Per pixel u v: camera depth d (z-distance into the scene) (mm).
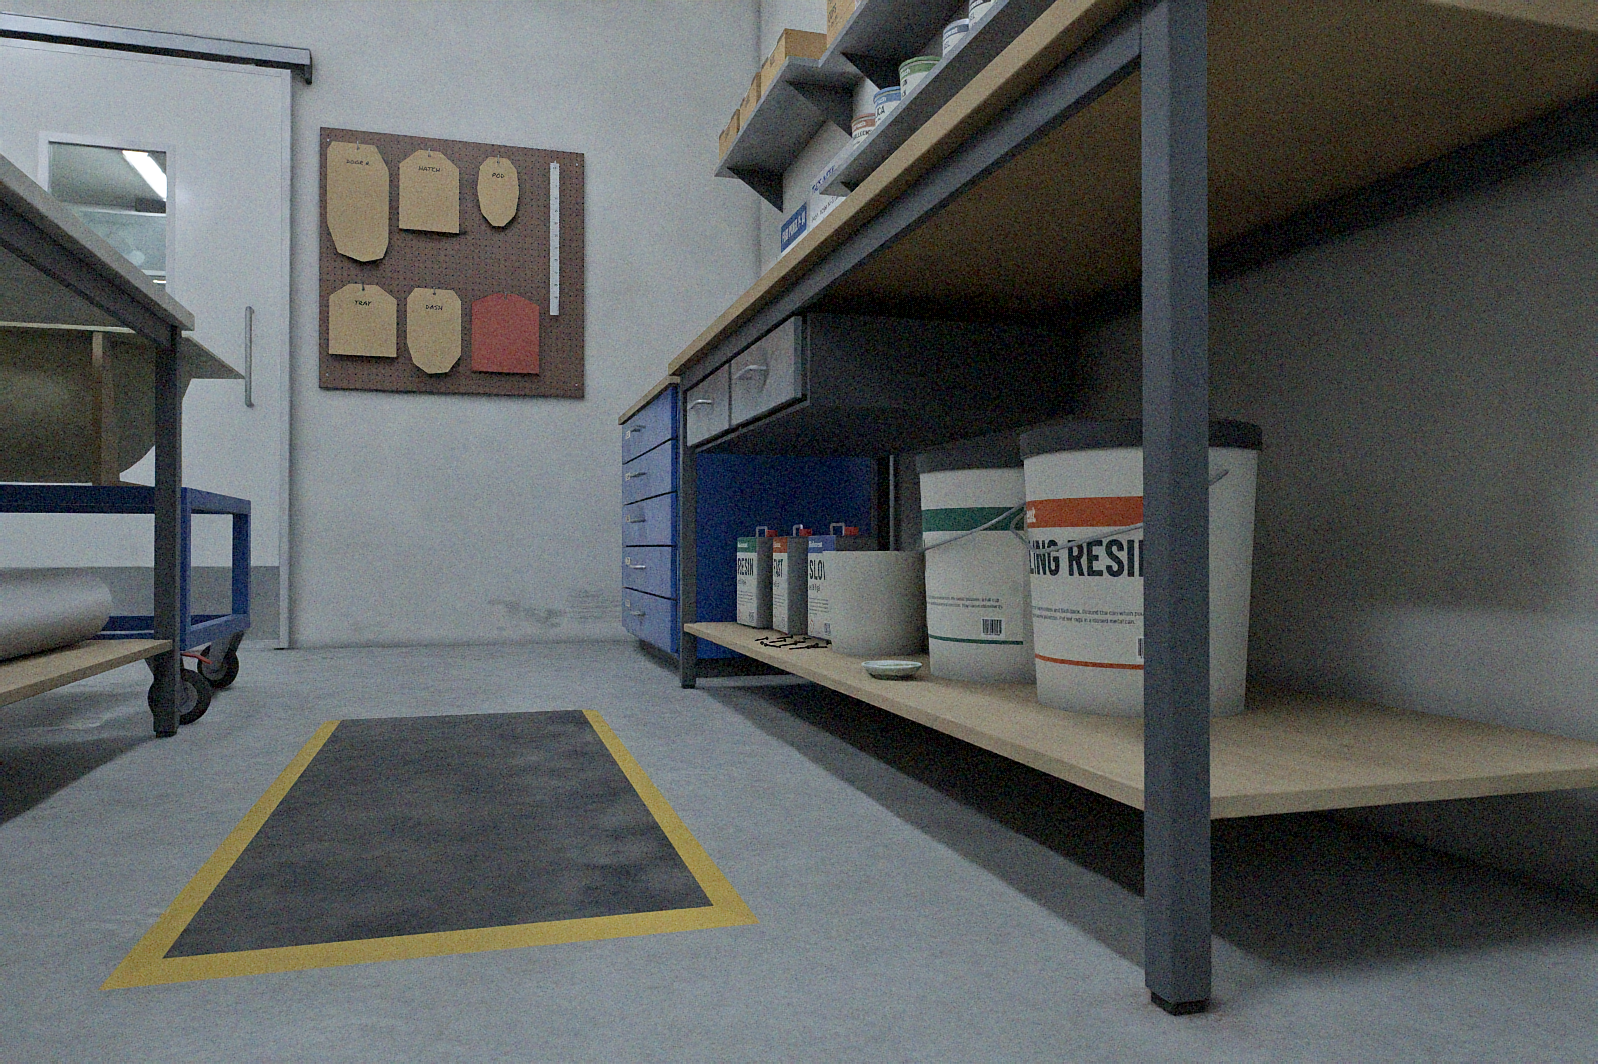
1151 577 902
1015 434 2424
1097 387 2106
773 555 2669
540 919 1084
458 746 2027
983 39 2113
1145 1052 817
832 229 1612
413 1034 847
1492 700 1290
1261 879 1242
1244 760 1042
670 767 1874
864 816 1533
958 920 1105
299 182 4078
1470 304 1320
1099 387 2100
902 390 1967
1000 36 2100
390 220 4147
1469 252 1321
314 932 1048
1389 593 1435
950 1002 906
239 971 969
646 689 2903
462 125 4246
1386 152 1287
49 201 1476
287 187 4016
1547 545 1224
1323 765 1018
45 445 2389
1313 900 1168
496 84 4285
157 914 1124
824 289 1763
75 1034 847
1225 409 1748
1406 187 1346
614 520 4398
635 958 1003
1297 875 1257
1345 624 1507
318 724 2330
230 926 1065
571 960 999
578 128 4374
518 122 4307
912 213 1395
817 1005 900
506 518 4278
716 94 4537
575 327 4340
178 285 3911
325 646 4086
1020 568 1620
